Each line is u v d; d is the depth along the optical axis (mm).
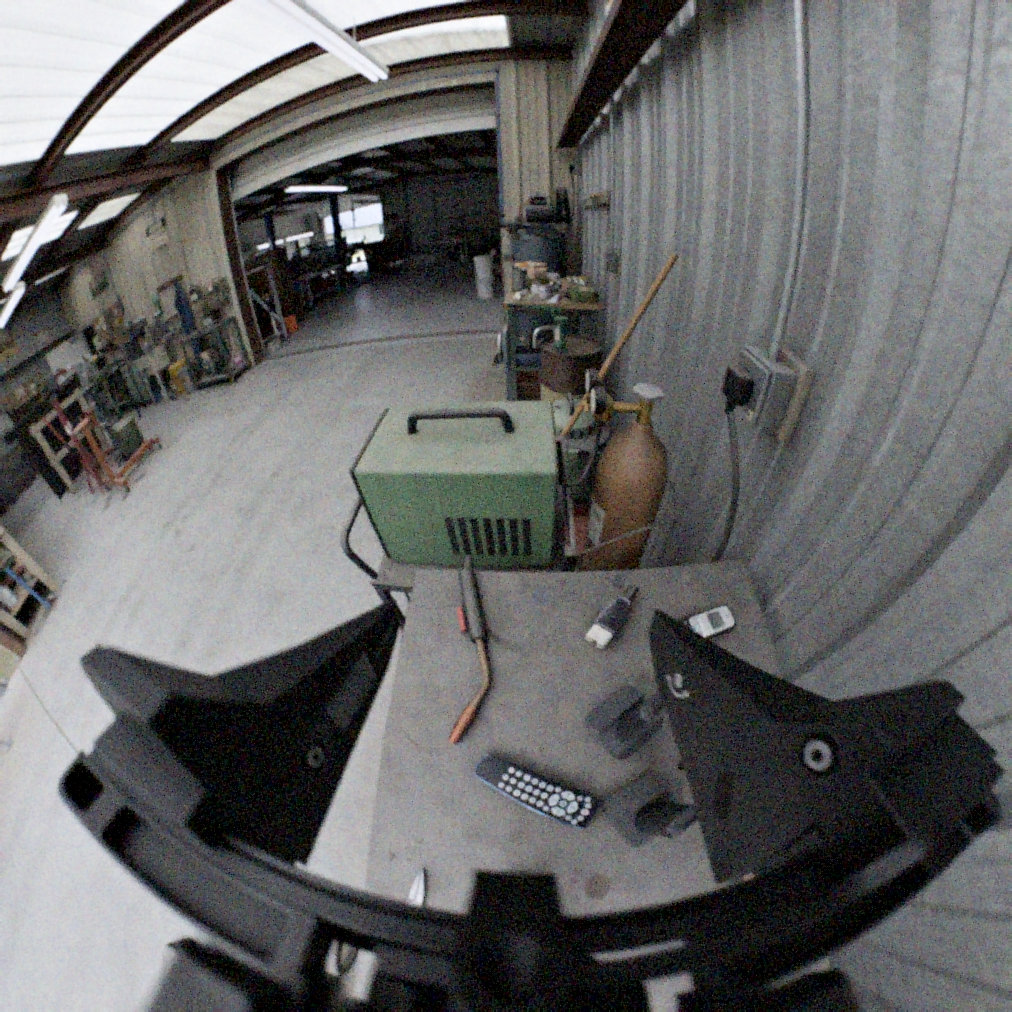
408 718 413
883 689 229
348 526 802
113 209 1899
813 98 210
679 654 75
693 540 1002
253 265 3804
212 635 1203
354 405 2888
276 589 1479
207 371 3749
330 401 2986
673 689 74
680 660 74
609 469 797
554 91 2114
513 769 342
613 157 1303
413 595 584
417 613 557
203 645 1146
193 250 2834
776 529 554
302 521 1853
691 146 668
